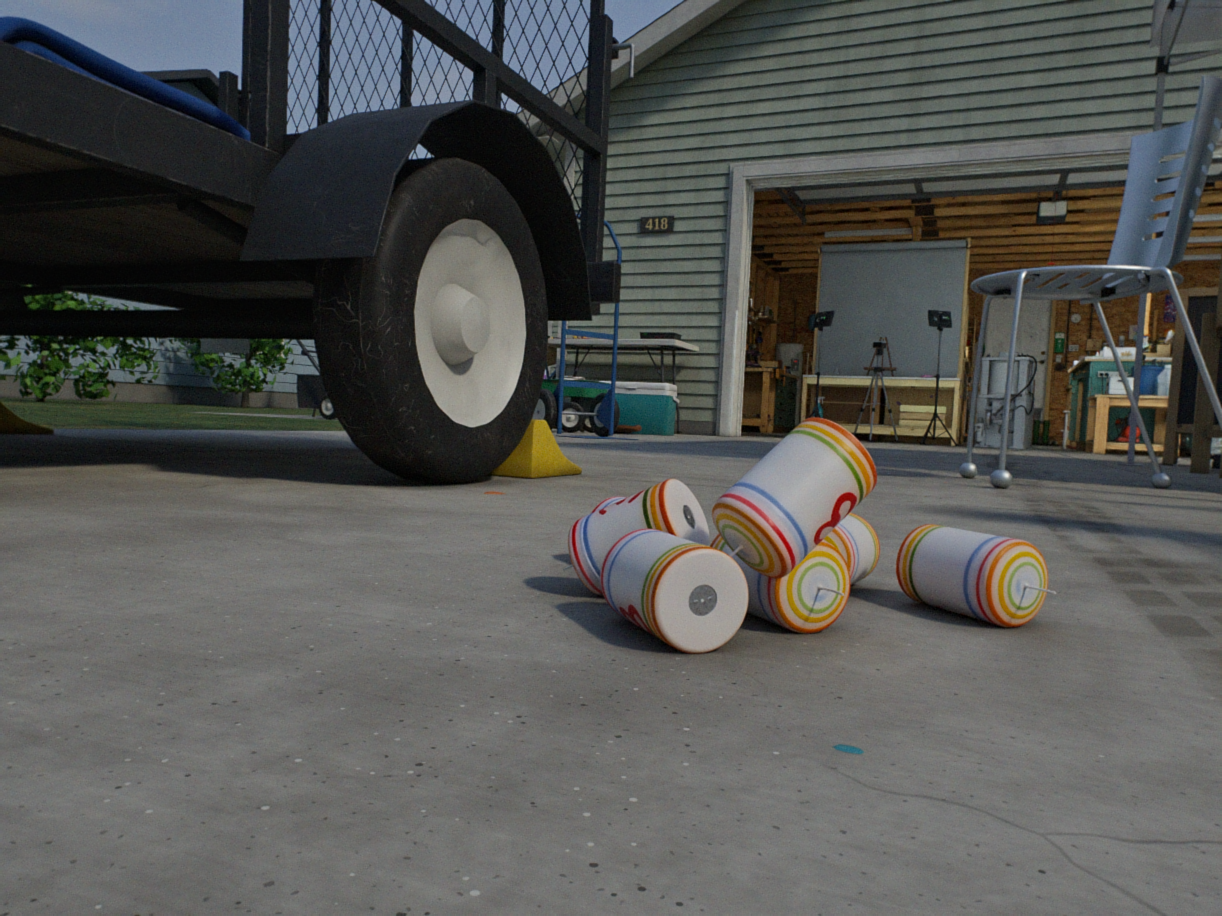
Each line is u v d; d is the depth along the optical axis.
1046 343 13.532
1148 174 2.032
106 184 1.110
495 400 1.360
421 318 1.197
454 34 1.485
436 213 1.152
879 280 8.657
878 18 6.714
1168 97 5.986
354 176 1.023
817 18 6.889
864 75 6.768
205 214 1.102
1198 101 1.716
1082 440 8.309
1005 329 13.750
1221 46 5.860
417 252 1.122
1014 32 6.347
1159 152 2.019
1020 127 6.344
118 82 1.096
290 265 1.241
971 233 11.384
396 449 1.150
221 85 2.514
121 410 6.080
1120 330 13.040
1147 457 6.624
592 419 4.933
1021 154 6.314
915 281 8.525
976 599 0.488
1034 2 6.289
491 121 1.263
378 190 1.002
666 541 0.427
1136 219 2.038
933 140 6.573
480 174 1.243
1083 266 1.752
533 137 1.296
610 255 7.639
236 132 1.246
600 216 2.072
